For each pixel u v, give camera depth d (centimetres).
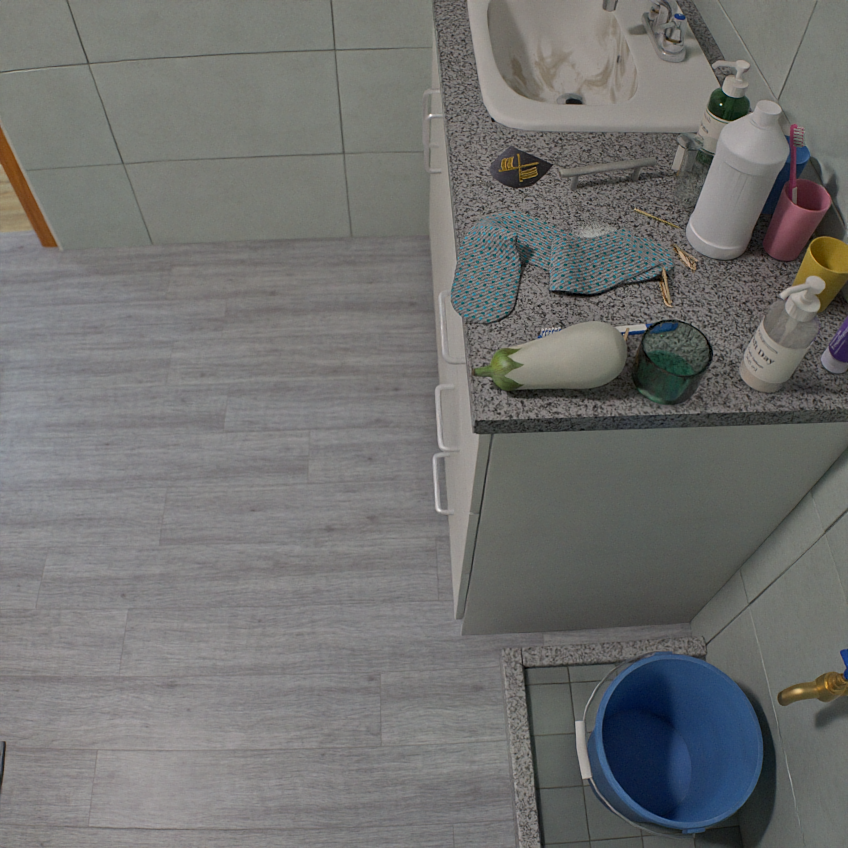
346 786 141.8
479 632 157.5
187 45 169.3
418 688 152.5
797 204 99.8
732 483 106.5
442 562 167.9
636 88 123.7
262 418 188.1
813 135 104.0
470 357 91.8
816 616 108.3
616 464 100.1
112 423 186.6
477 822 138.5
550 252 101.4
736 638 136.6
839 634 101.9
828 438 97.2
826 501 105.4
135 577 164.4
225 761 143.7
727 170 91.2
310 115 187.9
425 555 168.7
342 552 168.8
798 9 104.5
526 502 108.0
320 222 218.2
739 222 96.1
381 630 159.1
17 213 229.9
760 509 114.4
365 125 191.3
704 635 152.1
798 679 113.4
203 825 137.0
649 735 142.6
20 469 178.9
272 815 138.5
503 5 142.5
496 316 94.9
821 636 106.8
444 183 140.9
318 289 212.2
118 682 151.6
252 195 208.4
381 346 201.2
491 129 116.9
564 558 126.1
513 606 144.9
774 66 113.5
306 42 171.0
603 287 97.8
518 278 98.7
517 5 143.7
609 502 109.4
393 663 155.3
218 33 167.4
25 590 161.9
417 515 174.1
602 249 100.9
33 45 165.2
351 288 212.5
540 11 145.2
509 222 104.3
